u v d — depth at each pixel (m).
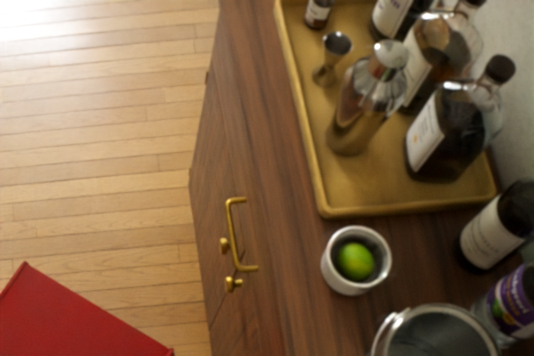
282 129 1.108
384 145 1.078
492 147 1.086
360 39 1.145
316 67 1.132
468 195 1.041
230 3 1.195
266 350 1.122
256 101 1.128
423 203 1.019
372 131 0.991
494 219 0.890
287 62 1.130
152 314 1.954
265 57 1.154
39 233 2.057
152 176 2.091
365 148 1.079
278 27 1.158
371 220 1.048
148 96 2.182
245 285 1.246
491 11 1.036
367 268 0.975
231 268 1.364
